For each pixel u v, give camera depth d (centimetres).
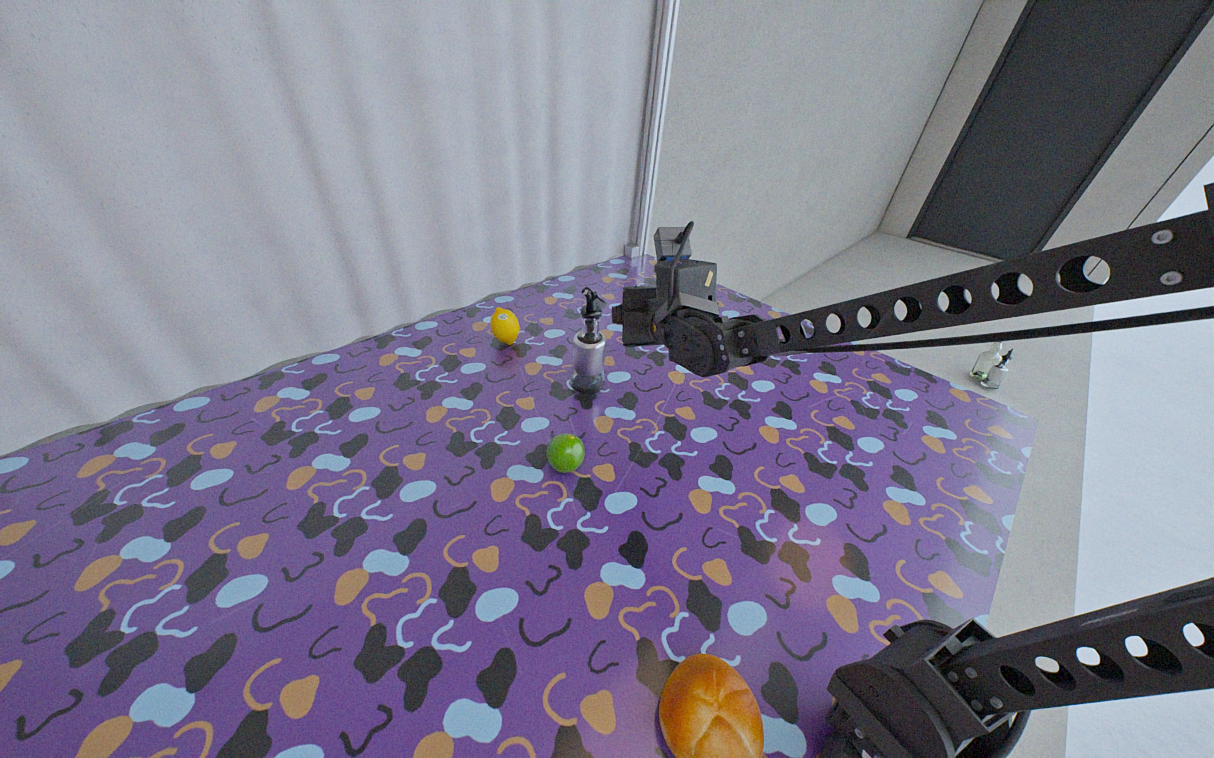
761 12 150.7
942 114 364.6
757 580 55.8
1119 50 291.7
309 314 85.1
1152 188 302.0
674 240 54.1
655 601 52.9
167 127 61.3
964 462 75.3
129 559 53.3
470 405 79.7
